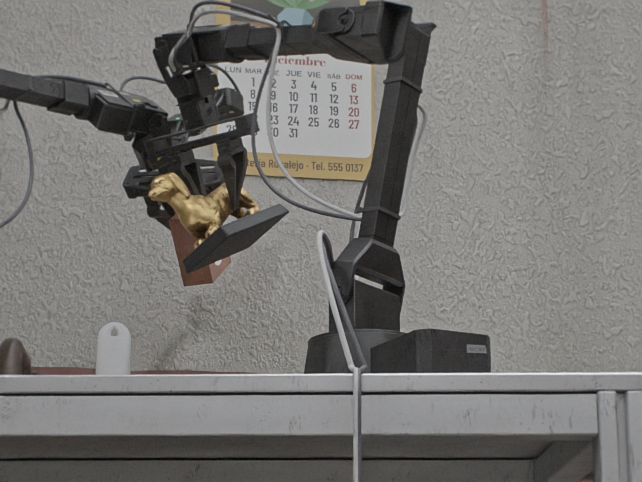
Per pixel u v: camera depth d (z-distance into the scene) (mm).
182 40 1545
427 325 2008
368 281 2011
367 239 1350
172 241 1982
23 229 1956
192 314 1963
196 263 1588
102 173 1990
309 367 1334
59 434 1113
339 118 2056
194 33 1560
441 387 1103
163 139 1673
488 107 2099
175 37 1579
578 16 2154
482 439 1122
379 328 1356
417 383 1105
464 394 1104
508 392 1107
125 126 1636
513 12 2140
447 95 2094
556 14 2150
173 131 1795
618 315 2054
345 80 2071
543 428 1094
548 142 2100
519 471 1526
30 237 1954
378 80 2083
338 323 1155
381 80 2084
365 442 1411
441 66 2103
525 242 2059
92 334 1936
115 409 1115
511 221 2063
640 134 2124
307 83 2061
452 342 1182
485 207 2062
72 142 1994
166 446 1450
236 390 1112
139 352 1940
